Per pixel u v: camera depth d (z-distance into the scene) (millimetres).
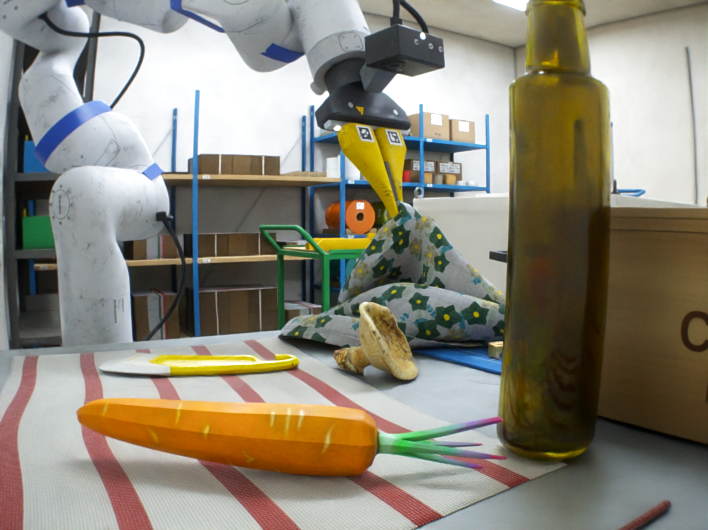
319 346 527
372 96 594
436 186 5198
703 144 4429
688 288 260
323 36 584
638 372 287
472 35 5980
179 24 680
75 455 250
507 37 5971
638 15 4811
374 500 224
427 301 498
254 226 4964
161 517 200
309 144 5163
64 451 253
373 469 256
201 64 4592
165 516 201
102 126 707
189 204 4658
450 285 514
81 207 627
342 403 356
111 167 697
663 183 4845
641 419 285
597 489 224
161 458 258
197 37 4546
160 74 4423
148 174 735
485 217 1395
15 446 250
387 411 340
